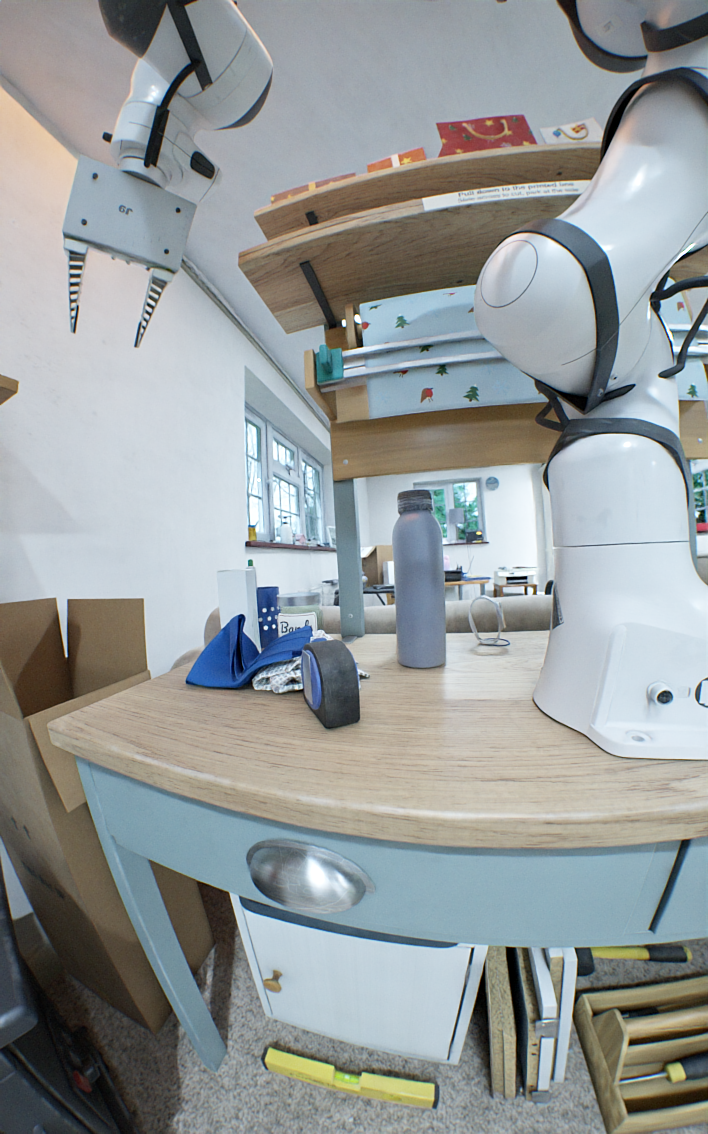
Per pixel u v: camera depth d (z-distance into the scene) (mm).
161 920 299
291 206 426
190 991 303
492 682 324
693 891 122
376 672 391
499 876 160
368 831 162
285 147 590
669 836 115
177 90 169
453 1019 285
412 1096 242
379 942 310
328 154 618
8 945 159
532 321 173
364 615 655
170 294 905
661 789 130
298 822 175
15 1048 113
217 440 1216
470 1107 229
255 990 445
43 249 486
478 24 290
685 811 113
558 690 231
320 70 404
